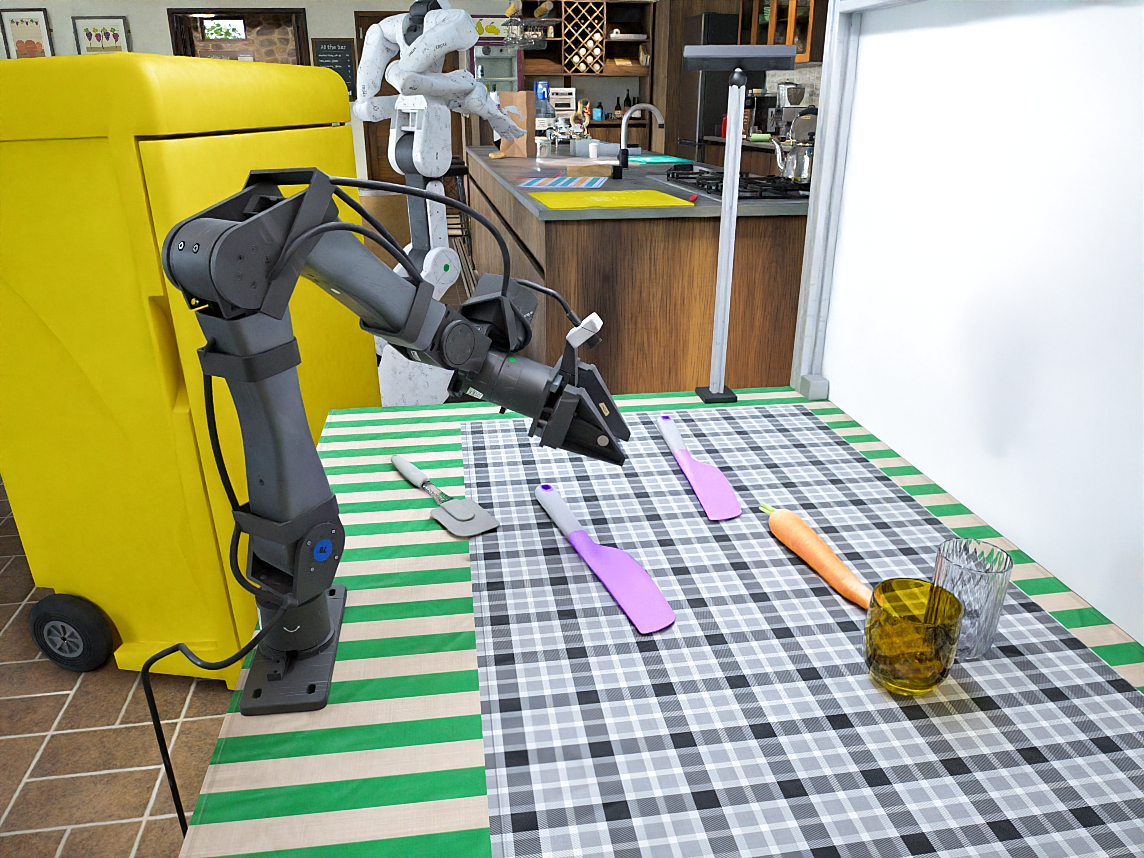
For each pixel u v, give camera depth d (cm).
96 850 141.3
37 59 134.1
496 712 70.8
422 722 69.8
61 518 173.5
